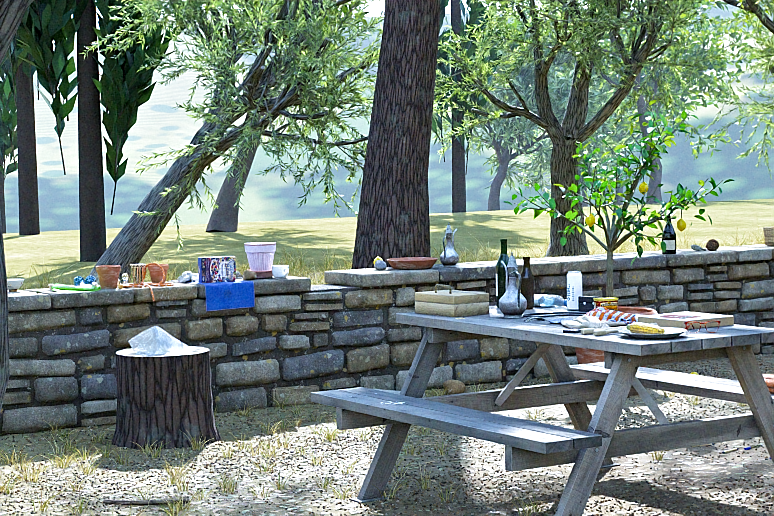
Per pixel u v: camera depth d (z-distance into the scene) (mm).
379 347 10226
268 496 7298
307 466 7982
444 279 10422
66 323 9190
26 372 9074
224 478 7712
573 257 11322
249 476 7764
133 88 23649
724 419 6598
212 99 16799
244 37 18290
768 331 6449
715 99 25142
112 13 23143
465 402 7375
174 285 9567
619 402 6267
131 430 8602
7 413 9037
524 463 6102
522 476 7633
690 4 20732
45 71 23487
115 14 23164
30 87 31685
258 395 9818
